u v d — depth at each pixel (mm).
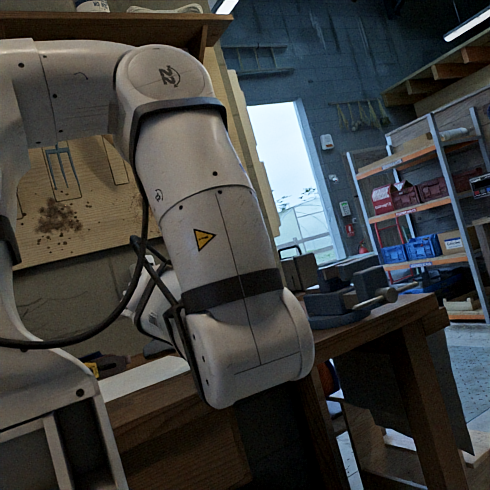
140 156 427
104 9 1420
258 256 387
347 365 1493
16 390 351
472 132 4221
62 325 1368
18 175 461
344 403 1707
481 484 1536
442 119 4449
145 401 858
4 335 357
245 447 1572
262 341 375
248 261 380
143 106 419
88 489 383
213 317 377
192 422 831
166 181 398
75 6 1420
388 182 7092
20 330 366
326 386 2006
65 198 1403
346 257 6394
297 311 391
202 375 394
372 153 7012
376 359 1373
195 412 817
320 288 1092
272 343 377
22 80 411
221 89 1712
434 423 1120
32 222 1351
